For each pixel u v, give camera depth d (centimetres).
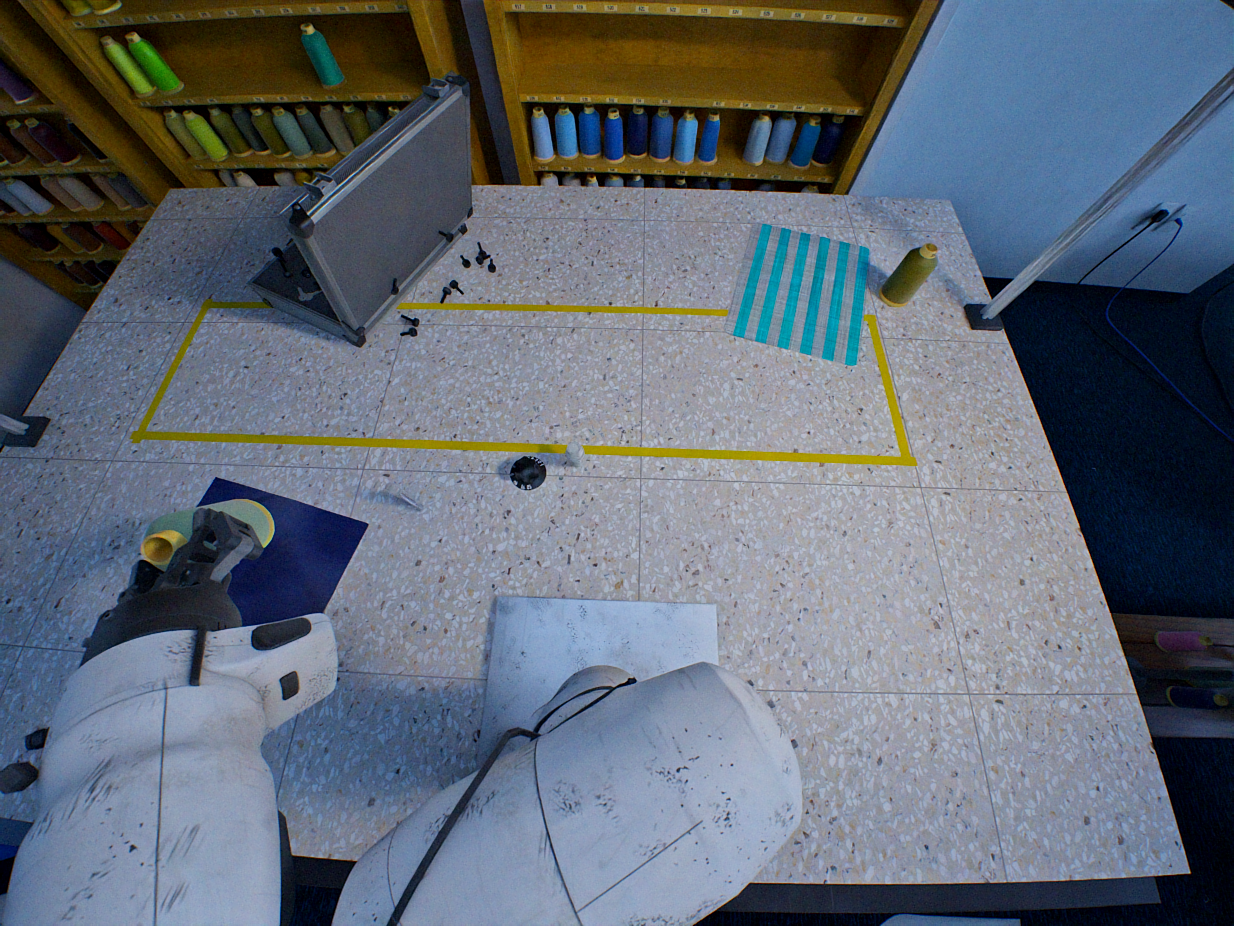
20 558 61.8
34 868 13.5
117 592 59.9
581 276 82.9
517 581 60.7
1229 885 105.0
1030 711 53.8
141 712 18.5
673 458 68.0
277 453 68.5
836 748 52.6
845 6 81.1
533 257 85.0
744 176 111.9
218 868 15.1
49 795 16.1
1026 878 47.0
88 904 12.8
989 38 109.3
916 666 56.1
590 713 22.8
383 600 59.7
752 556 61.9
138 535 63.2
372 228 59.5
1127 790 50.1
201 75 102.8
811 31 93.4
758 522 63.9
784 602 59.4
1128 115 121.6
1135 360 172.8
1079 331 178.6
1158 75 111.6
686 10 81.7
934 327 78.1
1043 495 65.4
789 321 78.3
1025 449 68.4
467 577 60.9
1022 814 49.5
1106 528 144.8
